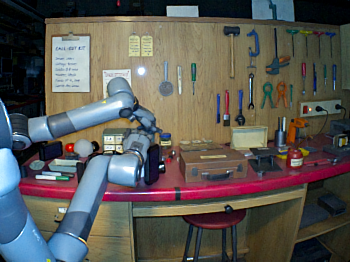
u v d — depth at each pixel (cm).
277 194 95.8
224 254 131.9
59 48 144.8
